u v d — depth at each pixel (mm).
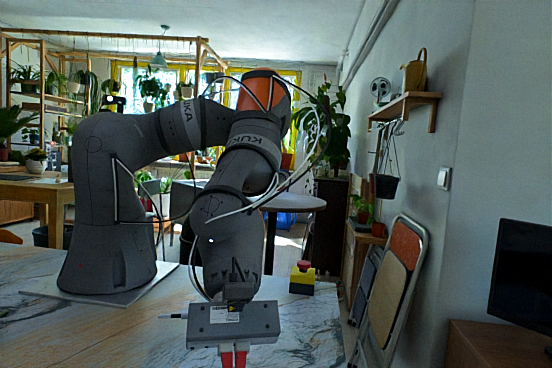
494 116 1035
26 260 937
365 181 2181
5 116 3445
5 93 4087
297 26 3395
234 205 536
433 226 1179
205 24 3539
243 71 4934
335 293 877
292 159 4759
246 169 608
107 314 686
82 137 724
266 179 672
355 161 3220
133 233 813
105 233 770
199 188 2978
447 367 1074
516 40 1011
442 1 1276
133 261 805
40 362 528
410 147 1521
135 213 815
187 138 793
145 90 3919
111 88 3919
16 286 777
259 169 643
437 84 1255
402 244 1411
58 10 3464
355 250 2226
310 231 2992
